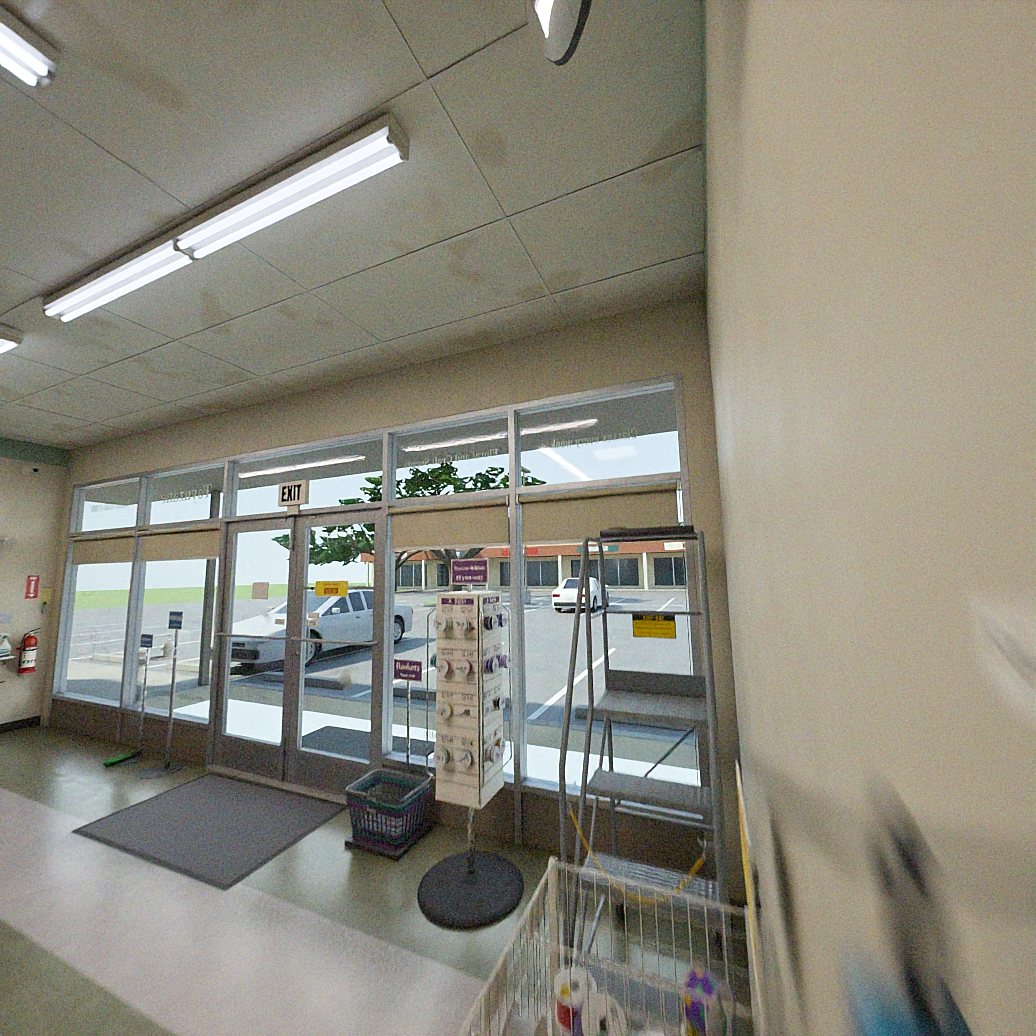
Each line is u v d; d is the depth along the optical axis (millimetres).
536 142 1631
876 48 192
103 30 1275
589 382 2755
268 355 3168
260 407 4011
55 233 2019
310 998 1698
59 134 1571
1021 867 100
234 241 2080
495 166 1724
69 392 3736
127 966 1852
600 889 1566
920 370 174
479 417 3085
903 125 174
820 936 459
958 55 137
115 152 1641
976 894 160
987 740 147
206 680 6694
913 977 113
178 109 1494
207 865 2485
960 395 149
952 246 147
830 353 287
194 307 2589
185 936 2001
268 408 3965
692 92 1469
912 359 180
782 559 528
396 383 3389
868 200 211
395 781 2907
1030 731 127
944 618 169
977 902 160
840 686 318
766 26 408
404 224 2002
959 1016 109
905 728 212
